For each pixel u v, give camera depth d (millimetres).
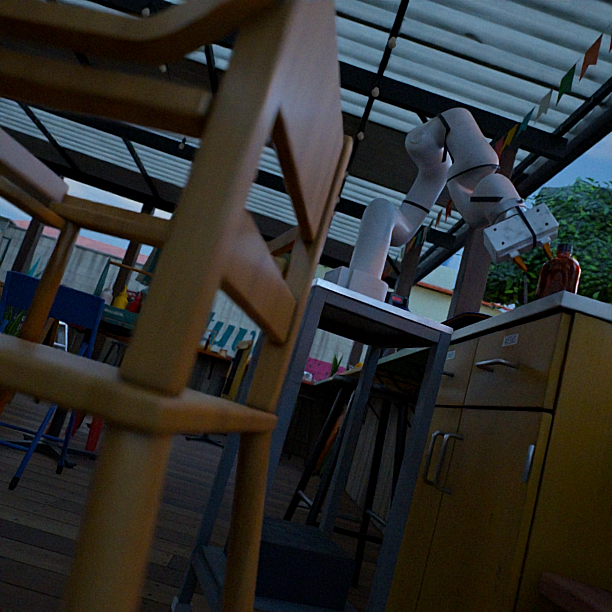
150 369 279
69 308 2344
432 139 1289
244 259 370
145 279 5669
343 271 1231
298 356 1057
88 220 656
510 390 1062
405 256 5390
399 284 5335
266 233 7817
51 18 305
